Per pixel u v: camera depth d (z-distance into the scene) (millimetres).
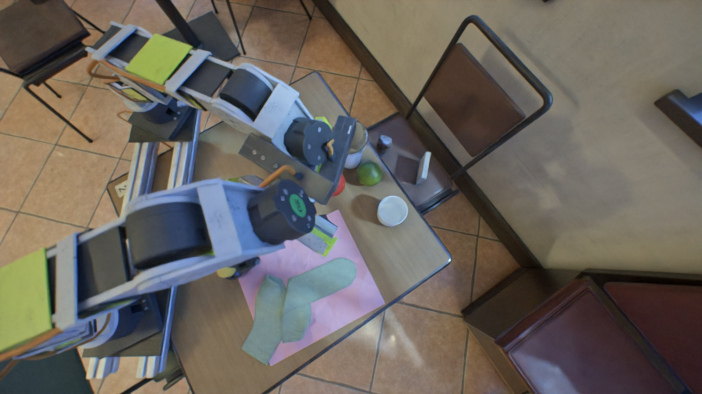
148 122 692
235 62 1673
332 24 1716
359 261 657
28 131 1560
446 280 1327
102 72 1662
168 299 595
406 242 668
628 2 504
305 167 285
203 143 743
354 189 705
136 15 1776
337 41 1708
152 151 720
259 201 230
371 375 1223
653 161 611
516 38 731
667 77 514
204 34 1700
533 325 867
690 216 607
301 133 309
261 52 1691
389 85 1495
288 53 1687
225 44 1679
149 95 409
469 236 1382
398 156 999
